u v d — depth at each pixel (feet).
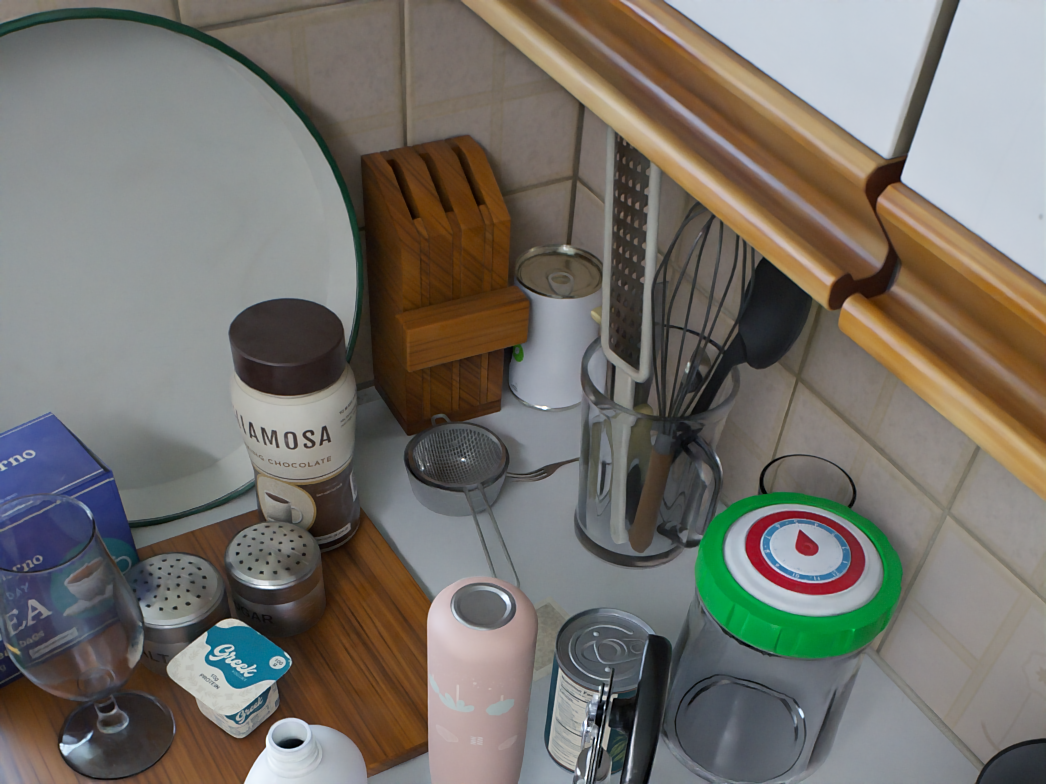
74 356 2.634
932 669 2.587
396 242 2.684
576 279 2.993
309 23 2.439
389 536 2.900
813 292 1.039
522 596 1.916
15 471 2.306
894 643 2.668
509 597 1.902
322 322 2.428
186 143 2.452
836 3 0.915
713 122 1.153
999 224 0.863
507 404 3.234
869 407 2.439
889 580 2.109
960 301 0.954
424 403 3.062
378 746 2.467
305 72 2.512
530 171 2.990
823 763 2.551
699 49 1.050
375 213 2.743
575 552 2.901
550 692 2.382
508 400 3.245
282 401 2.416
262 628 2.606
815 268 1.026
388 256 2.766
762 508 2.196
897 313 1.013
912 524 2.463
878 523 2.556
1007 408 0.940
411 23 2.548
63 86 2.270
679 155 1.130
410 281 2.748
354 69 2.561
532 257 3.047
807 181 1.068
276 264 2.729
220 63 2.381
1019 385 0.949
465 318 2.808
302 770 1.764
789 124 0.985
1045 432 0.923
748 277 2.618
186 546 2.788
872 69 0.909
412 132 2.743
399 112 2.689
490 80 2.743
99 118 2.339
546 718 2.471
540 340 3.037
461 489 2.837
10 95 2.236
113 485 2.354
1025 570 2.235
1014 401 0.946
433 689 2.004
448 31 2.603
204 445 2.952
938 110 0.871
